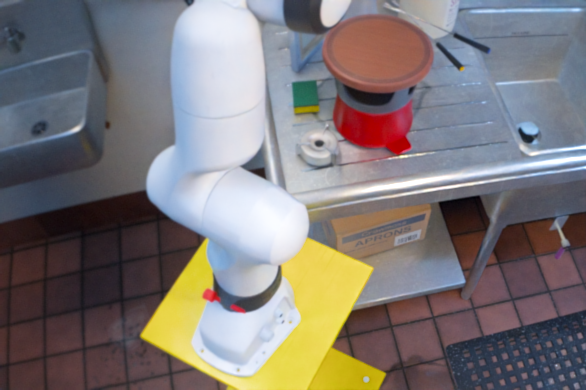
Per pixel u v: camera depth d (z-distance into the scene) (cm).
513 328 202.6
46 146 109.4
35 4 103.8
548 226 225.5
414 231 174.8
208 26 50.7
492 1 150.0
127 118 153.6
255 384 98.0
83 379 166.7
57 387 163.5
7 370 161.8
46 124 123.1
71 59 120.7
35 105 125.2
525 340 201.6
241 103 57.8
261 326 95.5
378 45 104.7
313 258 111.1
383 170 117.0
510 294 209.0
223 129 59.1
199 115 56.9
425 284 175.4
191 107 56.3
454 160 121.4
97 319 176.4
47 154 111.6
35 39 111.8
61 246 185.0
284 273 108.5
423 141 122.3
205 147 60.6
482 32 154.5
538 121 172.4
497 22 152.4
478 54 138.4
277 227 70.5
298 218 72.8
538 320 206.0
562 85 181.4
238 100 57.2
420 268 177.5
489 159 123.2
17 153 107.2
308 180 112.8
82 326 174.4
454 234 216.3
